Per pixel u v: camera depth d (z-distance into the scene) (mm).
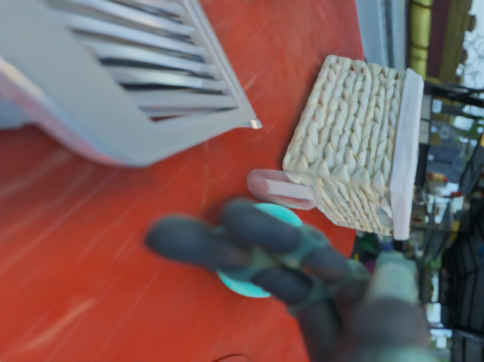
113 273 76
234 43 113
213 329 118
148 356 89
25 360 60
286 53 155
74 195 65
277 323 178
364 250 2283
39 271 60
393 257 55
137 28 69
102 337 74
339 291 55
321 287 63
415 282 3003
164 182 88
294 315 58
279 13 144
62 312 65
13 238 56
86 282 69
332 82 194
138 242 82
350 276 58
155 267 88
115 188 74
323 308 58
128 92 60
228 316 127
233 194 122
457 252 3207
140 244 82
